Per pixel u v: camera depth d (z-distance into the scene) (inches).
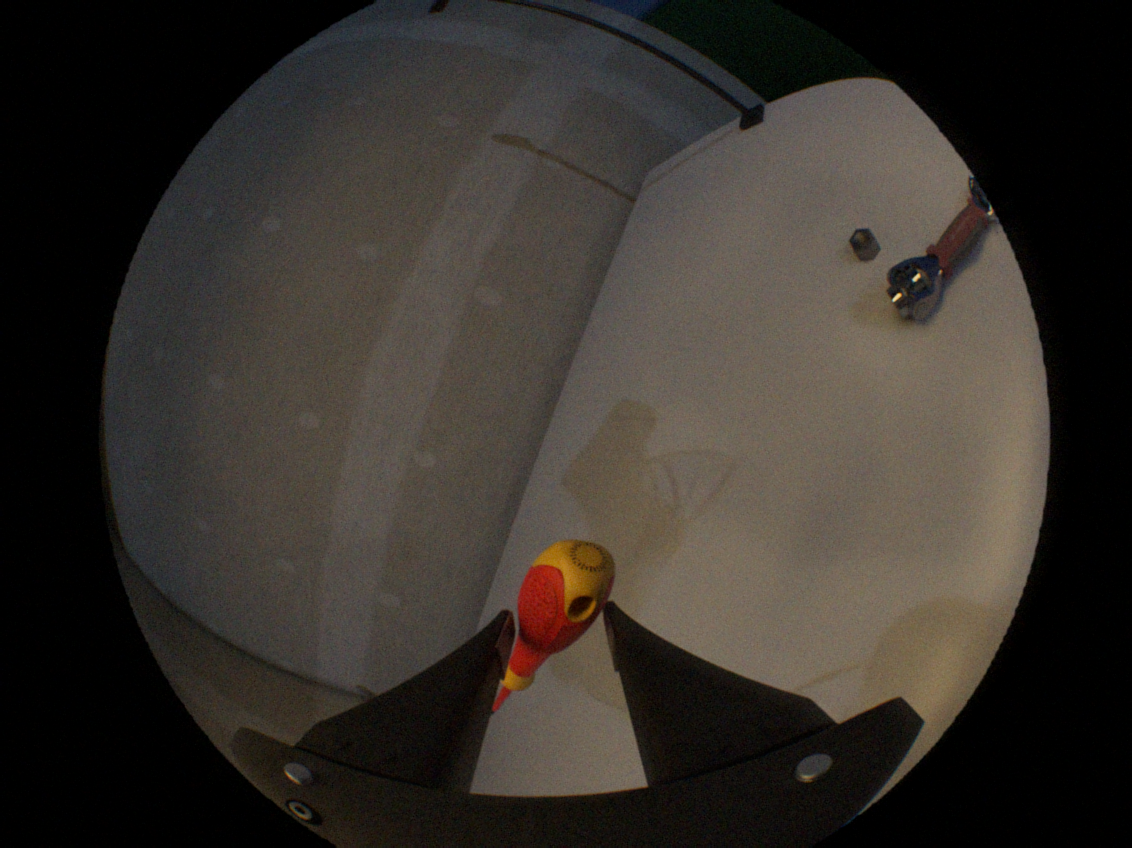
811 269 13.98
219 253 23.00
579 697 18.80
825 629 9.32
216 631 27.97
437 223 31.45
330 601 34.00
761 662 10.87
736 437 15.91
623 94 33.98
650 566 18.10
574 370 35.15
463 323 34.32
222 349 25.71
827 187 13.35
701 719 2.34
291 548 31.70
